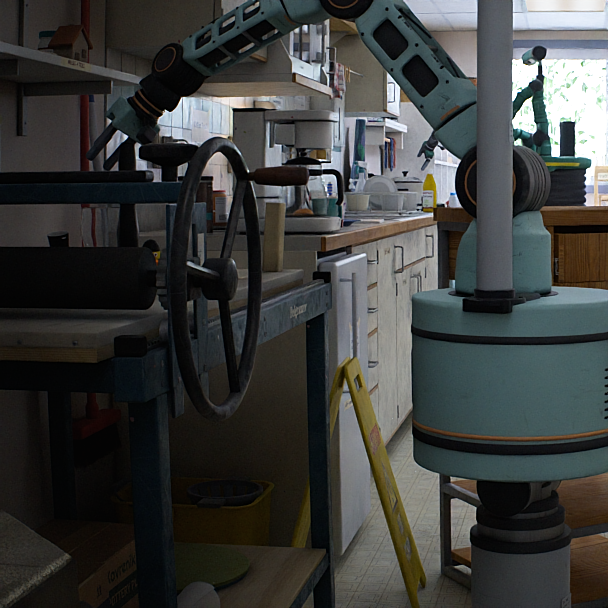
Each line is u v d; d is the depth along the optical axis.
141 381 1.502
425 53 1.876
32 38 2.662
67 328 1.547
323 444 2.675
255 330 1.836
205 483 3.046
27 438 2.648
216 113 4.159
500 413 1.729
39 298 1.647
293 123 3.265
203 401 1.560
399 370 4.674
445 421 1.768
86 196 1.638
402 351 4.759
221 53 2.028
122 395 1.504
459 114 1.858
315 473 2.679
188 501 3.122
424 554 3.366
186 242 1.486
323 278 2.723
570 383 1.741
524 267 1.831
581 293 1.902
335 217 3.354
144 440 1.555
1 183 1.658
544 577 1.842
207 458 3.168
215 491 3.060
